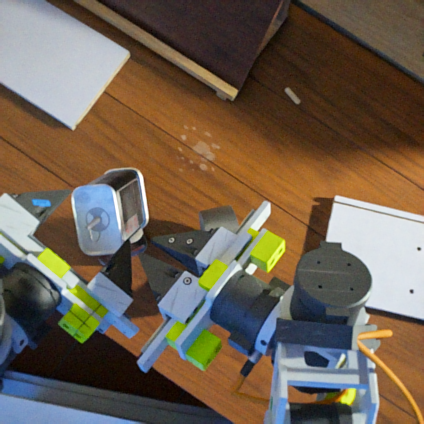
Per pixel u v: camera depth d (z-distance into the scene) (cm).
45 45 105.8
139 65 107.2
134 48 107.8
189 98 106.3
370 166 105.0
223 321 62.6
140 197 78.9
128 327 65.4
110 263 67.1
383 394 97.8
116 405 158.4
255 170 104.2
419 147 106.0
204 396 96.8
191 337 62.2
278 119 106.1
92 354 175.3
